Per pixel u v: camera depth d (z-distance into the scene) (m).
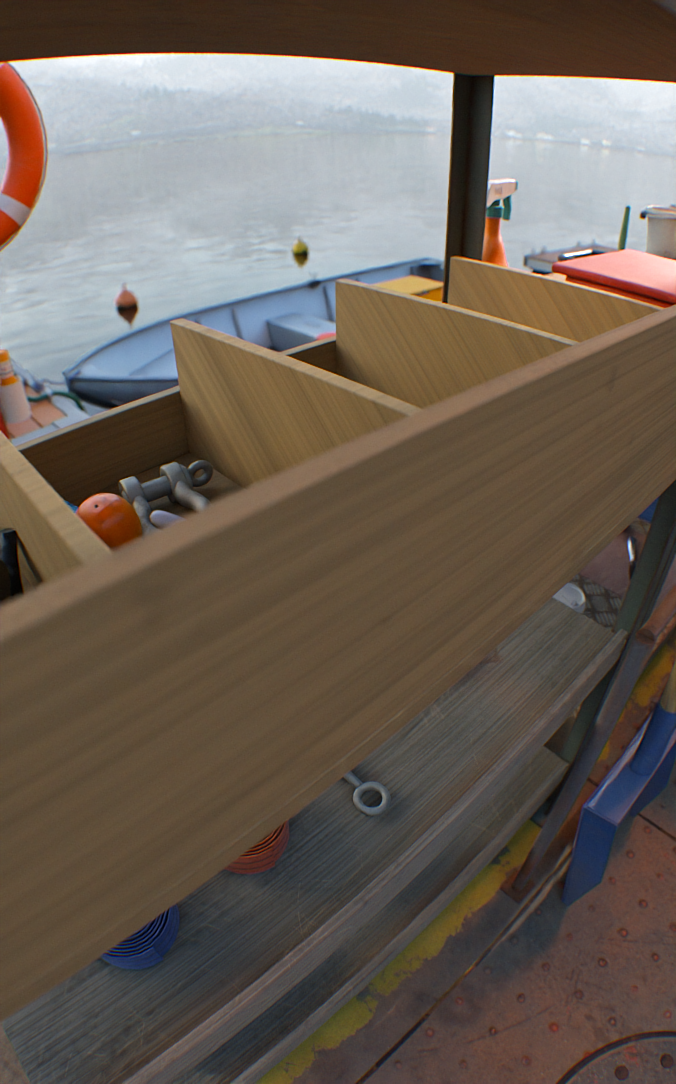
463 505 0.315
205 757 0.260
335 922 0.549
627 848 1.128
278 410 0.495
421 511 0.289
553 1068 0.812
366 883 0.628
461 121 0.714
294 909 0.605
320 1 0.288
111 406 3.561
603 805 0.890
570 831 1.172
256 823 0.322
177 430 0.638
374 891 0.574
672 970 0.917
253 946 0.572
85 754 0.208
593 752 0.766
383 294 0.641
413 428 0.261
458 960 0.979
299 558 0.242
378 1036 0.878
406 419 0.268
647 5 0.240
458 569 0.345
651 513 1.683
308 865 0.647
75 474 0.578
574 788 0.825
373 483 0.253
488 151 0.726
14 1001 0.245
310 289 5.182
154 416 0.611
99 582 0.183
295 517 0.229
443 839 0.649
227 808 0.293
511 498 0.352
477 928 1.025
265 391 0.498
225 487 0.604
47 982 0.257
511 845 1.158
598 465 0.435
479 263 0.773
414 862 0.611
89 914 0.254
